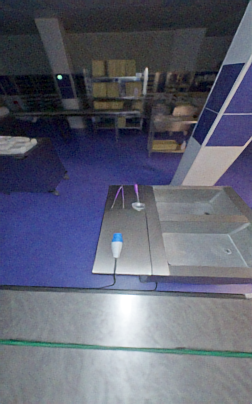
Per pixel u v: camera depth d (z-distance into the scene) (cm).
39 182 190.1
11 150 160.0
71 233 171.3
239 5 263.0
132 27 374.8
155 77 501.5
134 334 45.8
